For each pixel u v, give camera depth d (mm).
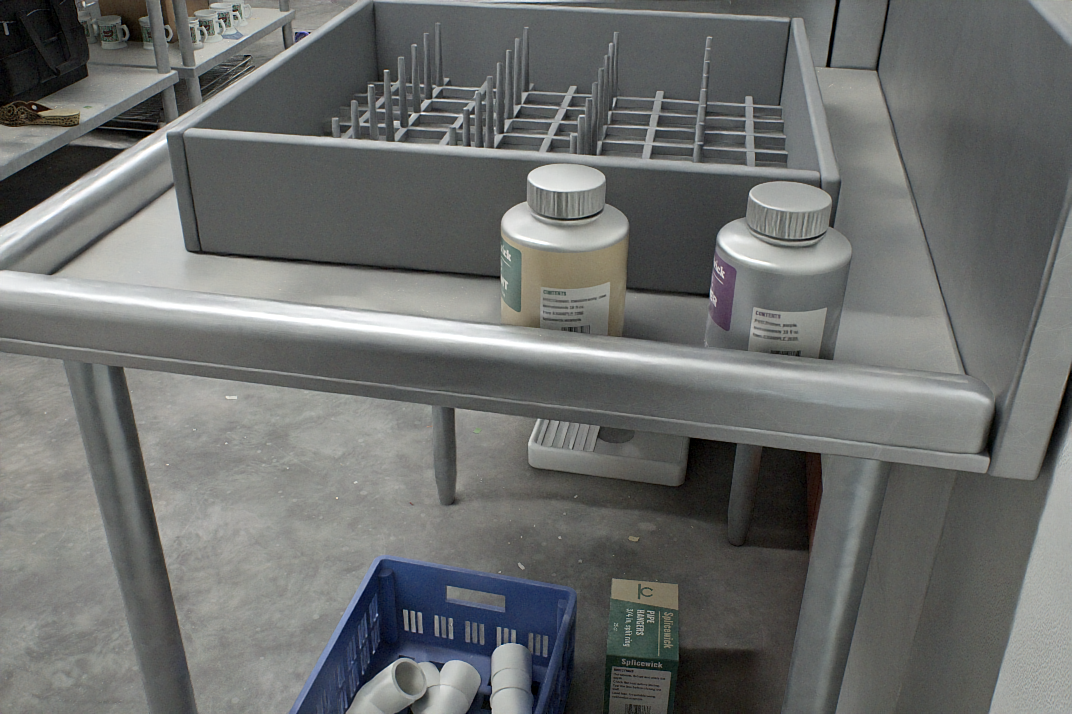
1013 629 648
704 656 1597
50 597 1688
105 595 1693
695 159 838
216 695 1520
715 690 1540
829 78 1307
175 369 703
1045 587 599
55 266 812
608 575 1749
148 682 955
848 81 1297
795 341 653
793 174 733
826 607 757
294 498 1915
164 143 962
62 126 2852
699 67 1185
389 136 1030
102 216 865
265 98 940
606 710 1482
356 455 2032
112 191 879
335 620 1652
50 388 2226
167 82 3297
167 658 944
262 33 3910
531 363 647
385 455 2033
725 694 1533
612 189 758
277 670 1562
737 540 1808
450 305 770
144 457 2018
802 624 785
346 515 1875
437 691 1443
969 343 698
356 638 1463
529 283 671
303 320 673
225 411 2159
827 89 1266
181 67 3460
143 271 813
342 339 666
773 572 1760
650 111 1182
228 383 2252
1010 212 634
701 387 630
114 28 3633
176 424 2116
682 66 1187
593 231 663
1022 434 602
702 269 778
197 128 819
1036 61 614
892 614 1027
